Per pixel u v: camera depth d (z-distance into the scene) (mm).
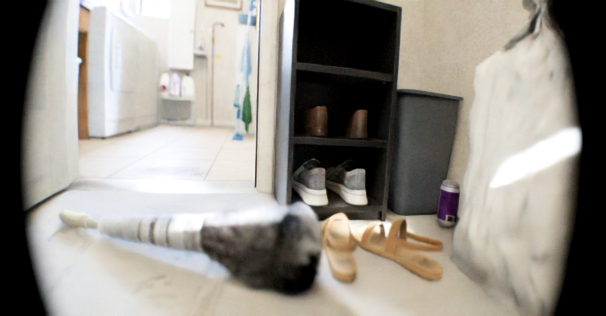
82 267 469
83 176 1039
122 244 578
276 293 463
